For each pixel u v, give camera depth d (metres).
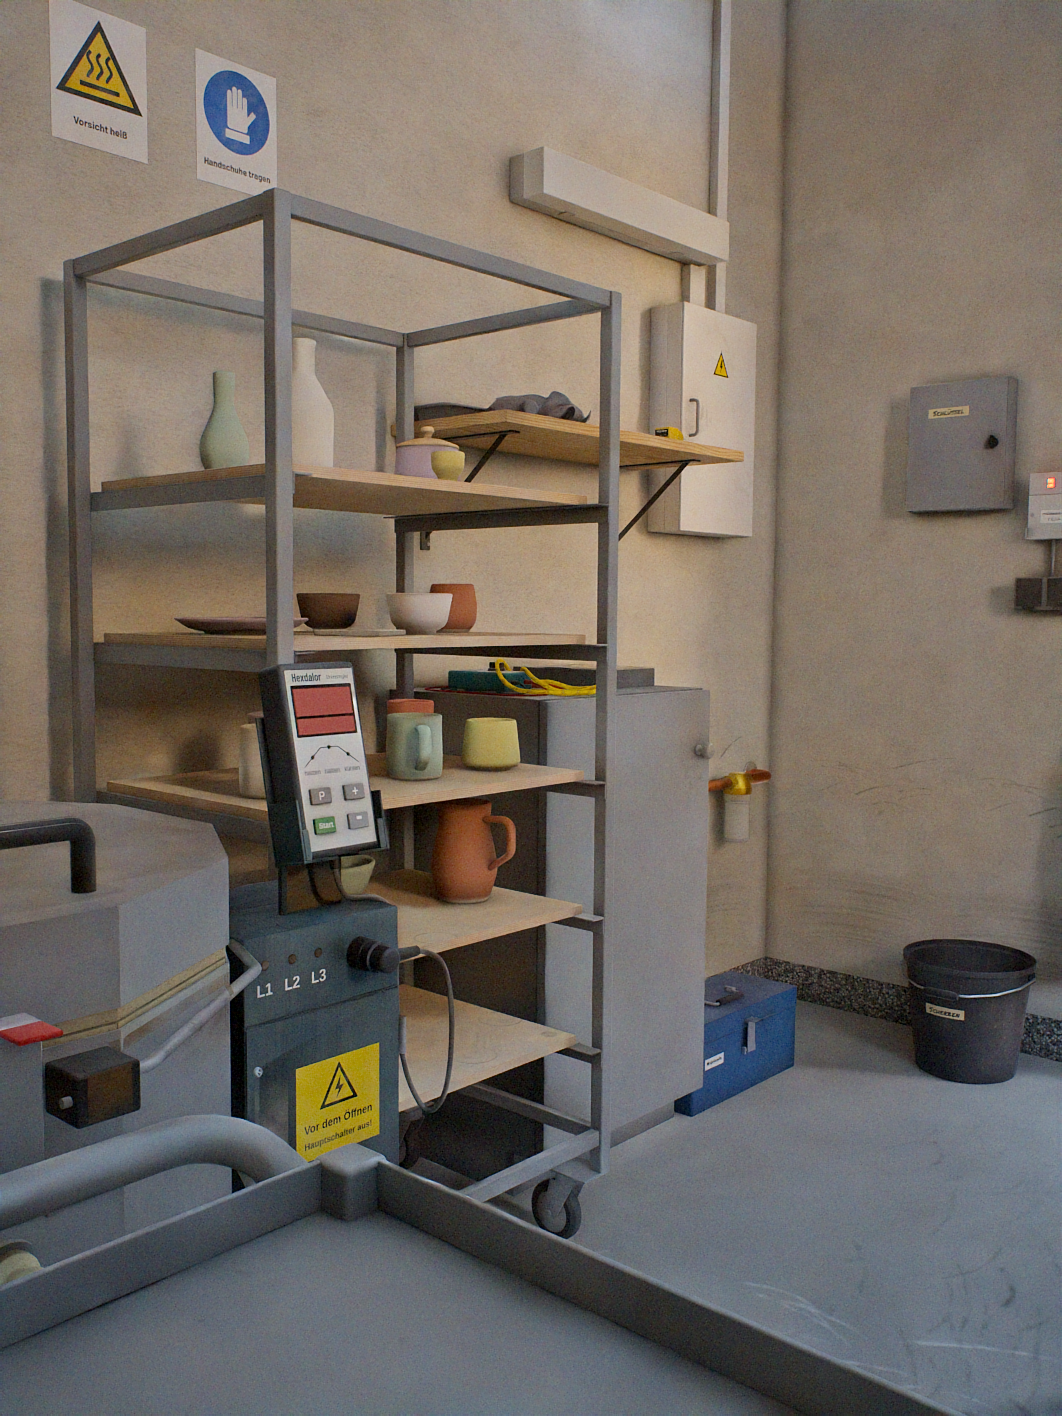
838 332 3.298
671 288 3.047
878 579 3.261
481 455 2.604
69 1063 0.860
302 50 2.218
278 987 1.258
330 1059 1.309
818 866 3.420
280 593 1.551
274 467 1.539
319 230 2.268
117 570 2.015
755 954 3.511
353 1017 1.330
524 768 2.091
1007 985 2.829
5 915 0.867
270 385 1.535
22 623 1.905
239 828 1.669
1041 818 3.016
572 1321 0.423
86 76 1.928
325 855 1.293
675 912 2.507
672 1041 2.525
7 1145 0.817
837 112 3.267
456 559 2.568
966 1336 1.870
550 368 2.744
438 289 2.488
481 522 2.198
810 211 3.333
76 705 1.885
